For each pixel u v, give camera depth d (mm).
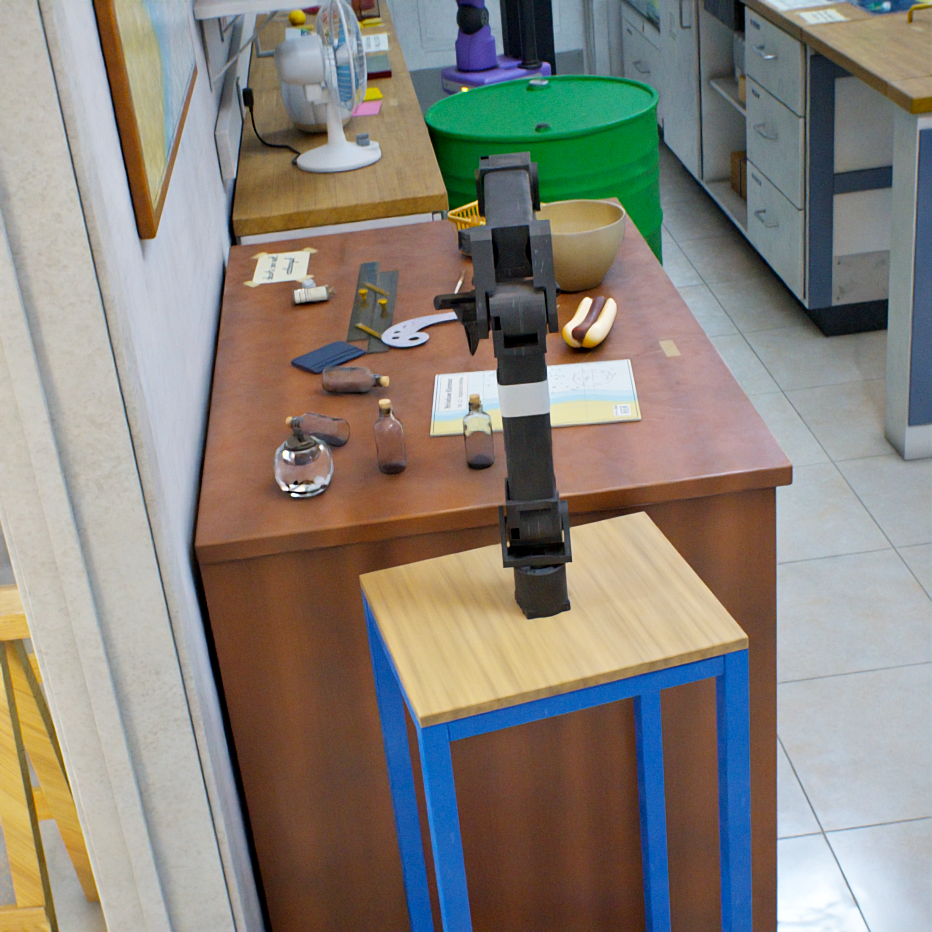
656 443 2094
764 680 2161
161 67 2213
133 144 1864
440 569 1898
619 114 3734
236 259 2980
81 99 1551
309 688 2097
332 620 2052
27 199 1535
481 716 1654
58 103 1499
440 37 7121
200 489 2210
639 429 2138
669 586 1810
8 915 2322
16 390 1610
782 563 3508
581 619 1766
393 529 1989
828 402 4226
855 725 2956
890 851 2639
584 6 7120
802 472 3883
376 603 1843
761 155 4786
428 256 2880
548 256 1599
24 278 1570
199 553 1978
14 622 2230
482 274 1605
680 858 2291
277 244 3037
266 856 2217
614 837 2261
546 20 5408
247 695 2092
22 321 1578
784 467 2002
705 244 5465
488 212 1664
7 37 1465
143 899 1924
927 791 2766
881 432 4034
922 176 3542
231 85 3576
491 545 1938
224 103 3419
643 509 2021
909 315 3707
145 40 2067
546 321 1613
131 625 1762
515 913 2308
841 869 2614
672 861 2292
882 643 3188
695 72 5545
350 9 3414
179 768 1856
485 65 5344
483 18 5297
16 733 2273
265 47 4810
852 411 4161
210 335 2616
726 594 2092
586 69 7249
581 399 2234
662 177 6228
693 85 5587
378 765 2164
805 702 3036
